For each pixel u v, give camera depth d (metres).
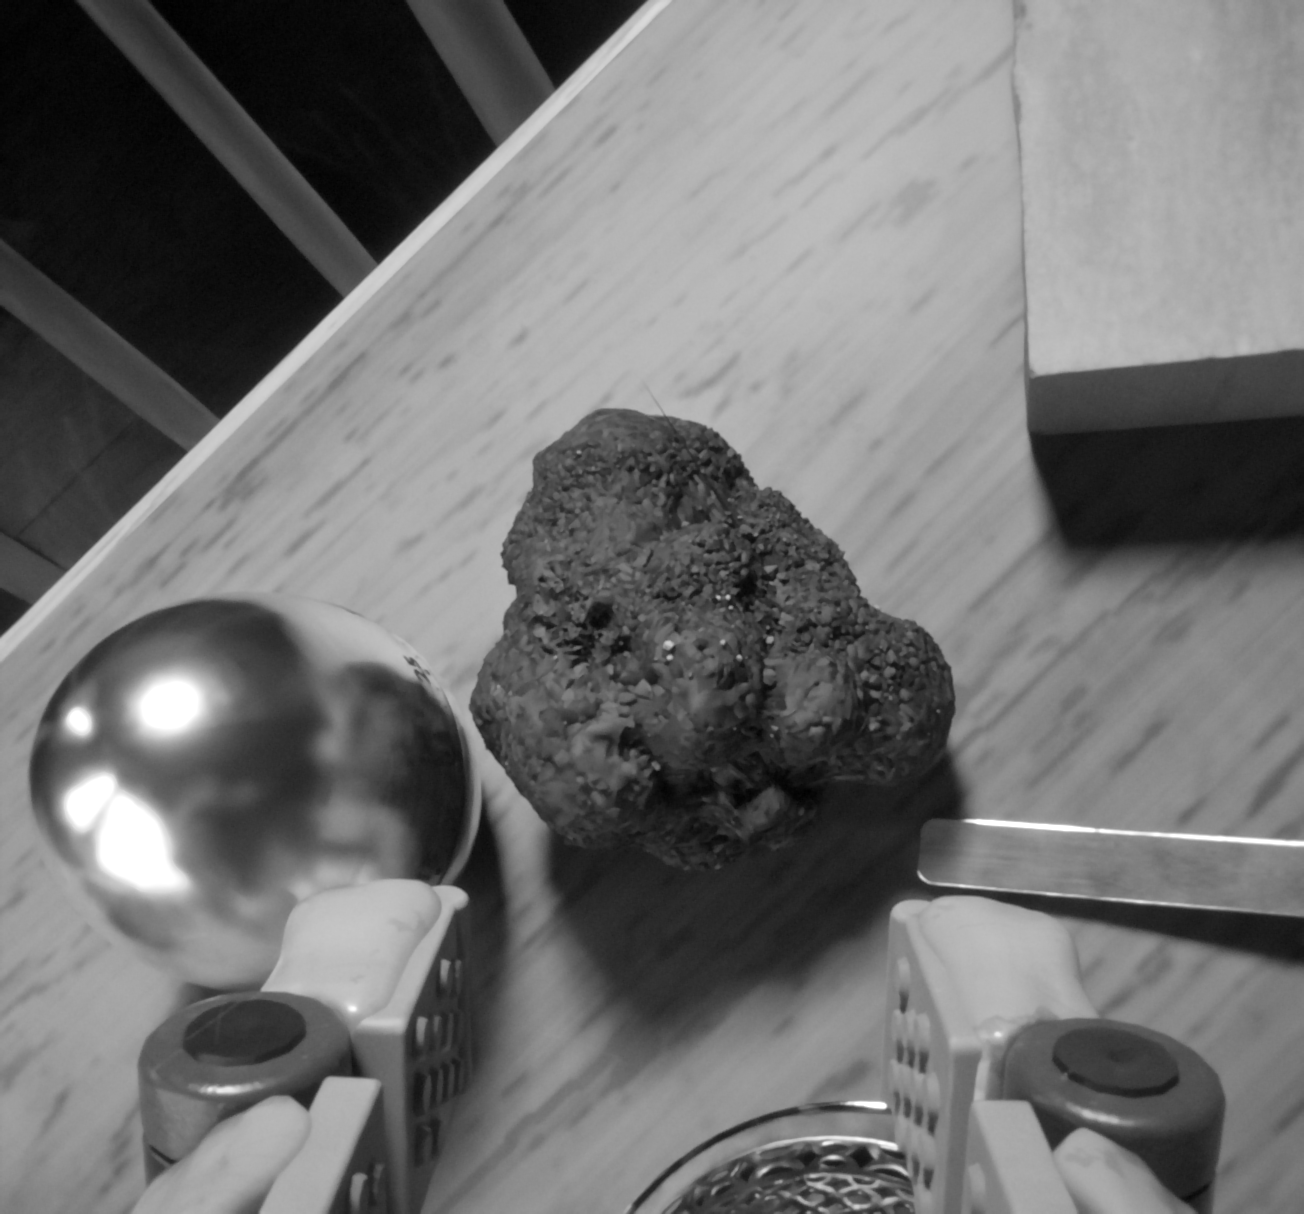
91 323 0.466
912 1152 0.104
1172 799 0.223
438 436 0.269
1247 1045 0.213
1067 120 0.222
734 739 0.200
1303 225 0.208
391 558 0.265
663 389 0.260
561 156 0.276
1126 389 0.219
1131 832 0.218
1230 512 0.231
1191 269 0.211
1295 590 0.226
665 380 0.260
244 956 0.199
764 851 0.236
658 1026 0.234
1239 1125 0.211
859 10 0.268
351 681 0.203
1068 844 0.221
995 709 0.233
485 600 0.259
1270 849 0.210
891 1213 0.202
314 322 1.163
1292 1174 0.207
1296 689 0.222
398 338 0.276
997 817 0.229
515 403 0.266
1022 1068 0.091
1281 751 0.221
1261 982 0.214
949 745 0.233
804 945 0.231
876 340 0.252
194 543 0.276
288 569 0.270
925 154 0.258
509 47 0.456
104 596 0.279
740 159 0.267
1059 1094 0.088
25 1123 0.258
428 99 1.185
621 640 0.203
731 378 0.257
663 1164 0.229
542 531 0.215
